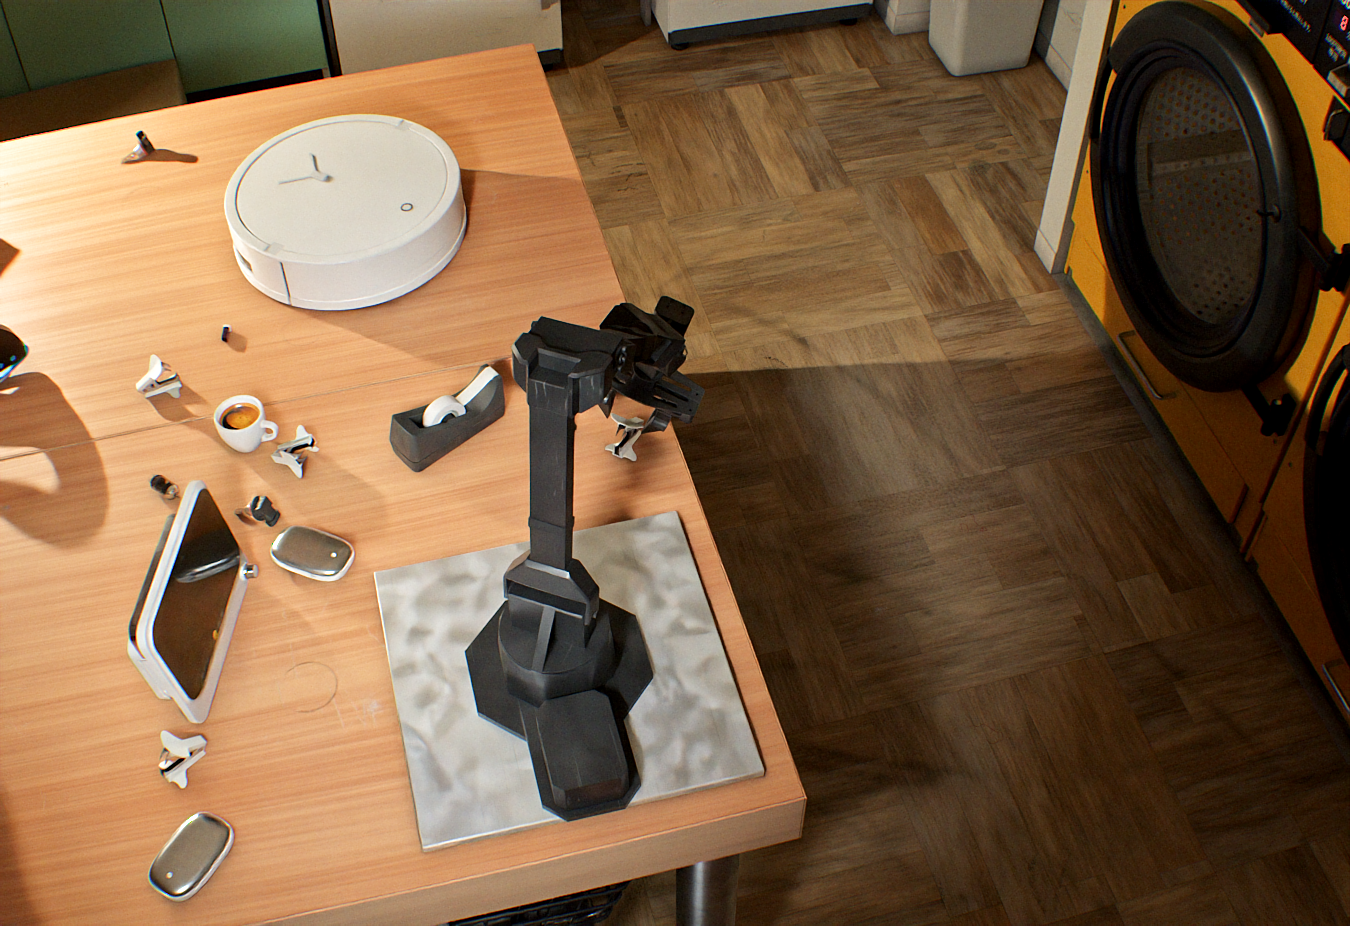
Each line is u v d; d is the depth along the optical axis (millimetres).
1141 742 2573
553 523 1561
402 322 2141
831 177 3580
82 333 2137
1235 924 2346
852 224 3467
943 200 3523
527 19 3698
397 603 1807
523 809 1627
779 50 3931
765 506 2926
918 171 3595
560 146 2402
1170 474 2970
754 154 3639
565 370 1461
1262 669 2665
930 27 3906
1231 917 2354
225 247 2254
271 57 3700
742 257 3394
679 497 1928
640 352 1648
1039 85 3831
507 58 2567
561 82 3843
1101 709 2618
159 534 1894
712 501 2935
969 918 2368
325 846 1612
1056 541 2863
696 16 3820
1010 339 3220
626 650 1751
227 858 1601
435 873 1591
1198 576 2804
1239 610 2752
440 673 1742
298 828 1626
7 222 2307
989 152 3644
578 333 1489
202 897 1570
